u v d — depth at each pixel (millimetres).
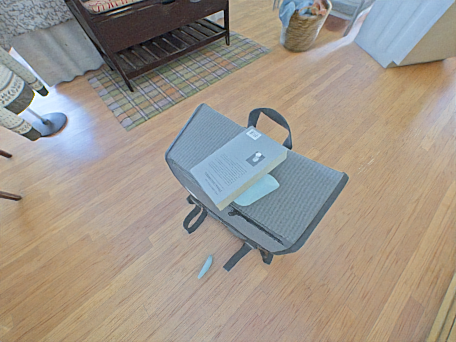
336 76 1299
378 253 705
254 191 299
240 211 321
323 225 765
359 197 825
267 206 312
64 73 1280
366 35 1436
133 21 986
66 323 616
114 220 796
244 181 279
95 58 1358
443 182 854
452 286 594
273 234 299
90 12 908
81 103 1209
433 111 1097
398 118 1073
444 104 1126
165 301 642
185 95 1215
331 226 762
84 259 718
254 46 1529
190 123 403
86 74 1383
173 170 431
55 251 736
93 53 1336
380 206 801
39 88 1033
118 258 717
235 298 642
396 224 760
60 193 869
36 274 695
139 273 688
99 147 1011
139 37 1057
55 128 1077
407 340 576
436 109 1105
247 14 1883
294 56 1448
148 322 613
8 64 899
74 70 1318
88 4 859
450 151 944
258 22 1780
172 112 1144
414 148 959
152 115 1122
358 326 596
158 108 1154
